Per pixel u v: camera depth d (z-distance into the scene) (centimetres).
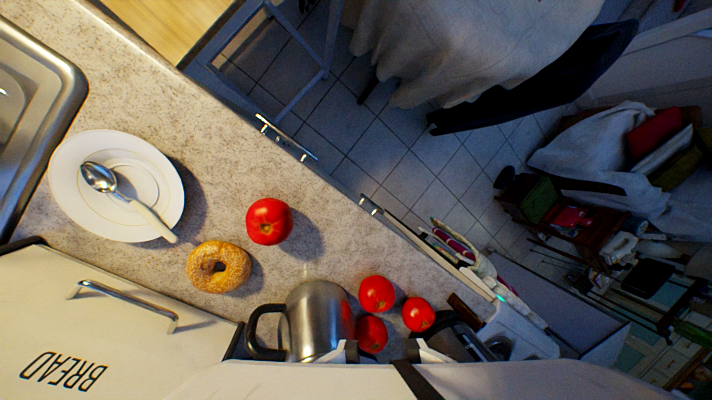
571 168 125.0
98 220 19.3
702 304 150.7
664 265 116.4
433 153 131.6
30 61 15.6
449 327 35.0
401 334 37.9
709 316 147.0
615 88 125.7
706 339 141.0
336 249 28.8
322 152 114.2
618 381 5.6
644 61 106.0
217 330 25.2
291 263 27.7
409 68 60.9
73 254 20.7
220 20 25.0
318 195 26.0
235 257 23.5
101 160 18.5
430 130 126.5
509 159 149.5
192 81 20.1
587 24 46.1
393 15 43.5
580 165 119.8
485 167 145.7
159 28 23.4
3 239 18.5
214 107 20.4
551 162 134.8
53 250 19.8
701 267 91.2
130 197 19.3
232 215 24.0
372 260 30.9
